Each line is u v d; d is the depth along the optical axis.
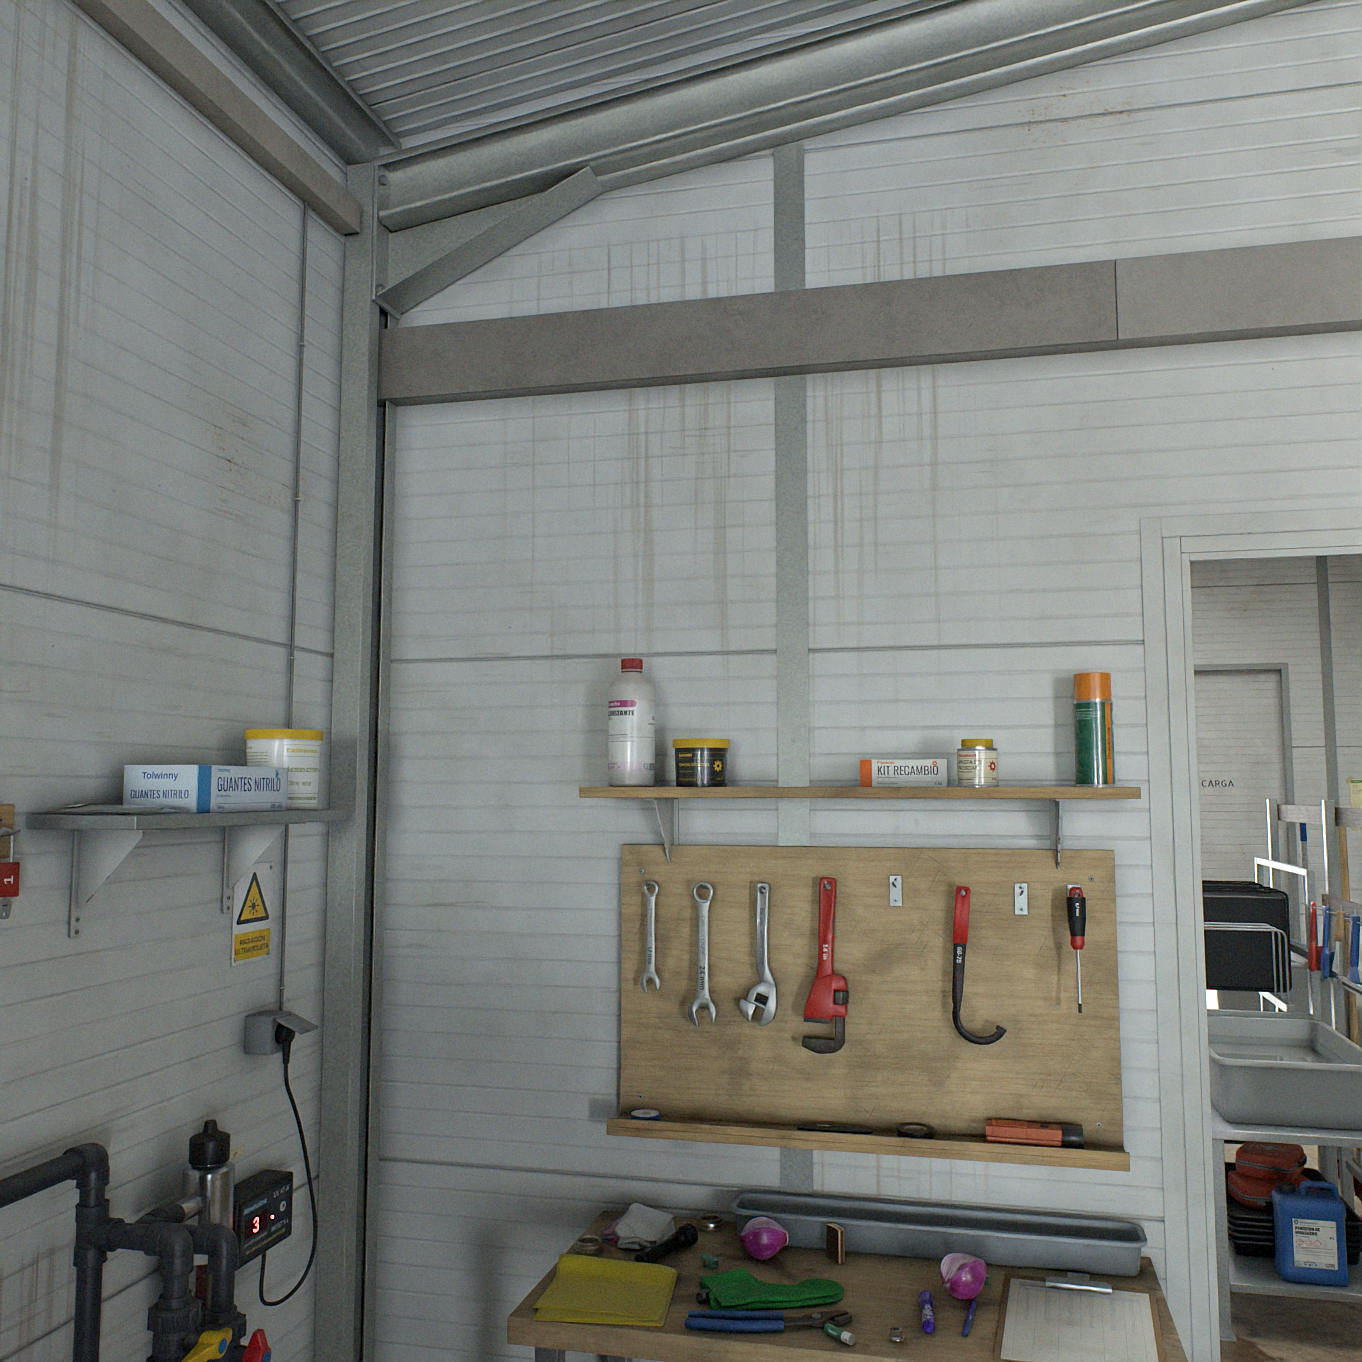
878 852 2.250
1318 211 2.201
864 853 2.256
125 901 1.833
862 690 2.314
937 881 2.221
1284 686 7.488
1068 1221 2.115
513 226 2.491
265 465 2.221
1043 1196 2.158
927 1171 2.208
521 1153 2.388
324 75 2.402
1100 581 2.231
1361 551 2.130
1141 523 2.221
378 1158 2.452
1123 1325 1.822
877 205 2.394
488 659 2.505
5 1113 1.601
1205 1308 2.078
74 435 1.750
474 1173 2.406
